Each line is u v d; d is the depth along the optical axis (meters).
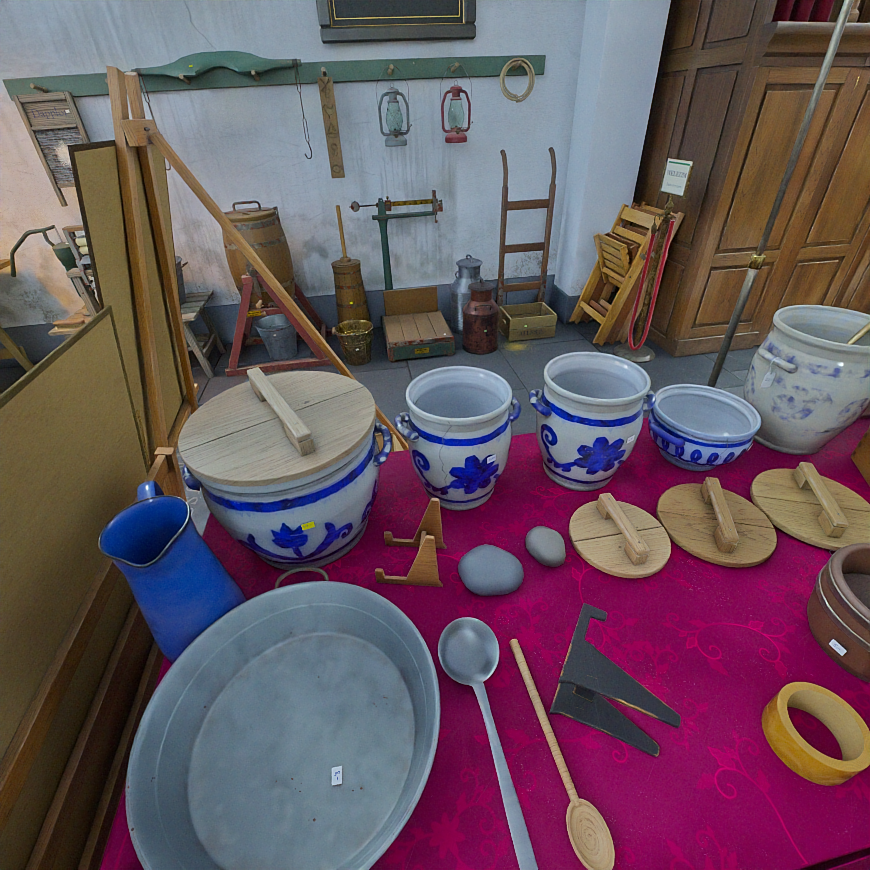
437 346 3.020
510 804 0.470
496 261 3.400
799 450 0.951
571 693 0.583
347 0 2.398
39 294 2.990
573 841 0.458
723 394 0.959
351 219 3.061
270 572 0.766
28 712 0.544
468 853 0.463
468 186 3.065
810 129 2.271
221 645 0.604
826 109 2.226
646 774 0.513
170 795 0.485
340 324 3.022
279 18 2.410
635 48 2.512
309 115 2.686
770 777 0.504
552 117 2.907
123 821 0.493
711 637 0.642
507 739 0.549
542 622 0.673
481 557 0.703
